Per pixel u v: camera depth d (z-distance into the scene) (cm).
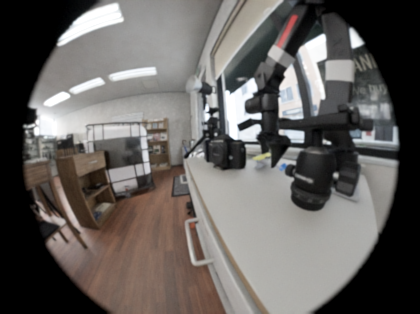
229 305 12.4
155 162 297.6
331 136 8.7
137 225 71.7
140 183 135.4
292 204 9.6
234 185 17.9
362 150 9.8
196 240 64.4
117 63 101.0
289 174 12.3
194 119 250.7
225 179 21.1
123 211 87.0
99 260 22.4
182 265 41.2
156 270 33.8
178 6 40.5
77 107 152.6
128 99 241.1
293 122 9.1
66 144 37.8
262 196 13.1
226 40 67.2
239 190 15.8
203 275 34.9
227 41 66.1
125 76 152.0
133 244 49.2
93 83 115.4
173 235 68.0
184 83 246.2
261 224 8.0
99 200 79.9
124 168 116.3
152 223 79.0
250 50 116.0
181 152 322.2
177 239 64.1
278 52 13.5
